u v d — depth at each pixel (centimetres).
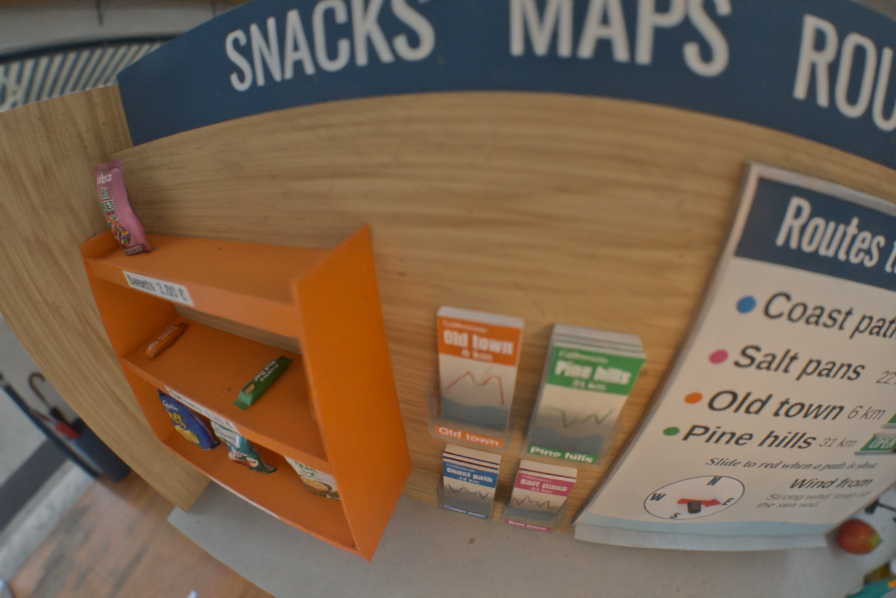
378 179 34.4
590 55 22.8
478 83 27.0
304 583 59.4
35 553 88.9
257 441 43.6
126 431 55.6
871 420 26.4
